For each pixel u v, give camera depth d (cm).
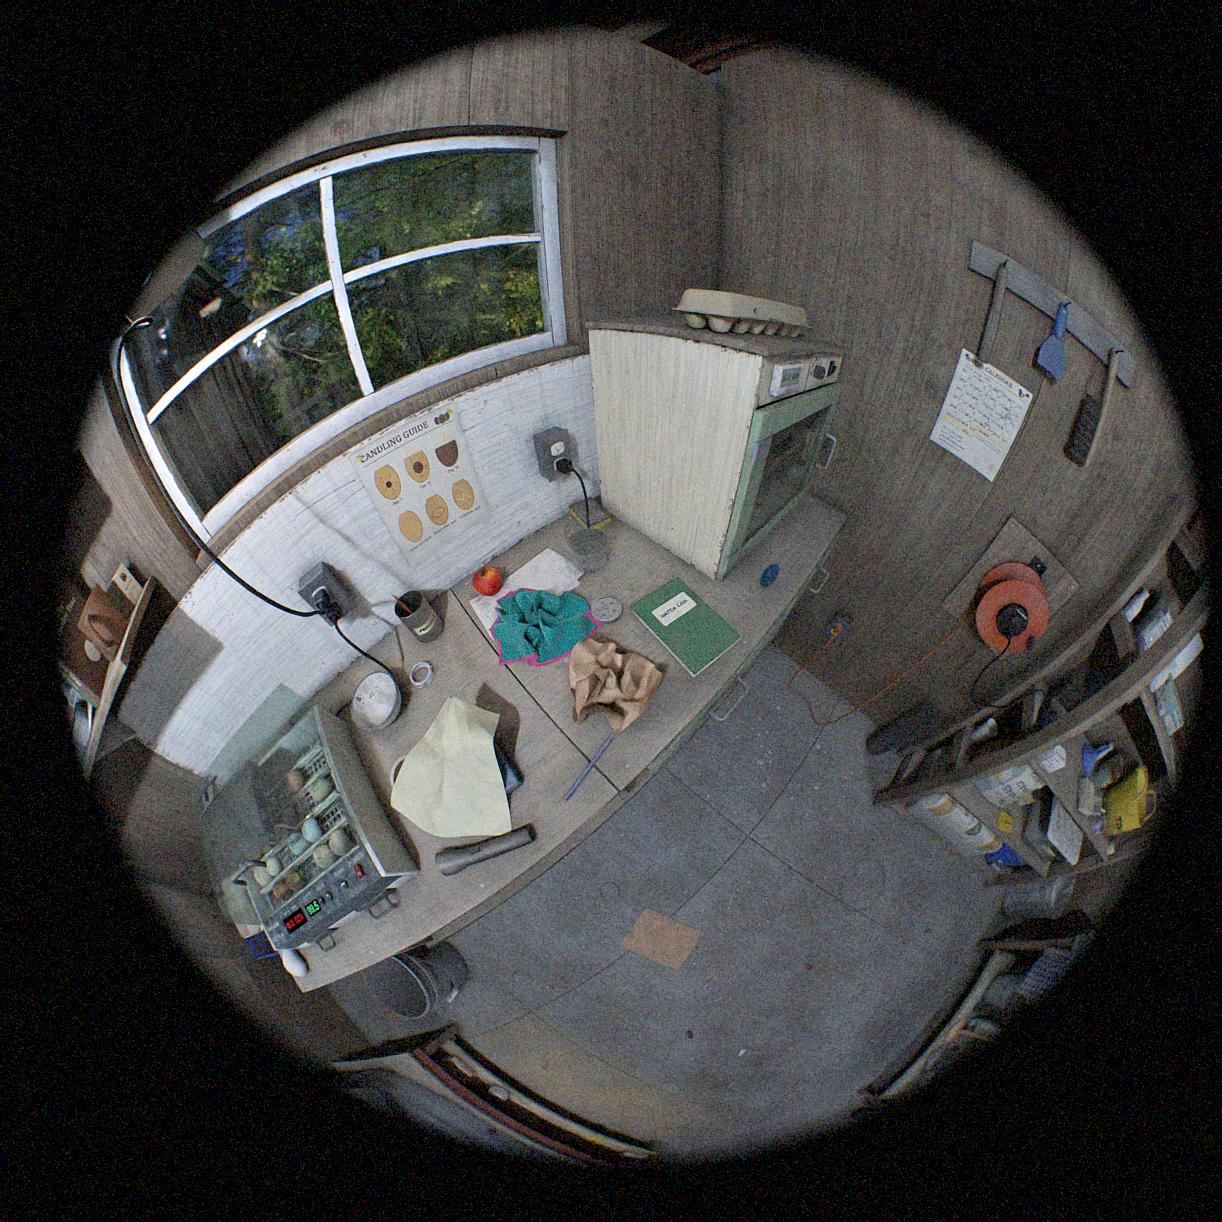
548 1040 40.9
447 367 47.2
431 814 39.1
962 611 71.4
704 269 63.7
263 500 30.0
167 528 13.8
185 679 21.0
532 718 54.7
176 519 16.1
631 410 60.0
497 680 59.1
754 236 51.5
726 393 43.8
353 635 56.9
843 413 73.6
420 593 60.2
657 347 46.1
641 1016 53.2
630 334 47.5
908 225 22.3
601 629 66.3
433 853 37.7
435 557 65.4
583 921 83.5
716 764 124.7
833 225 35.7
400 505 52.4
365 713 50.6
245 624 33.4
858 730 127.9
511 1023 45.2
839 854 93.1
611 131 19.1
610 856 101.6
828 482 91.0
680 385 48.5
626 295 57.5
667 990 62.1
